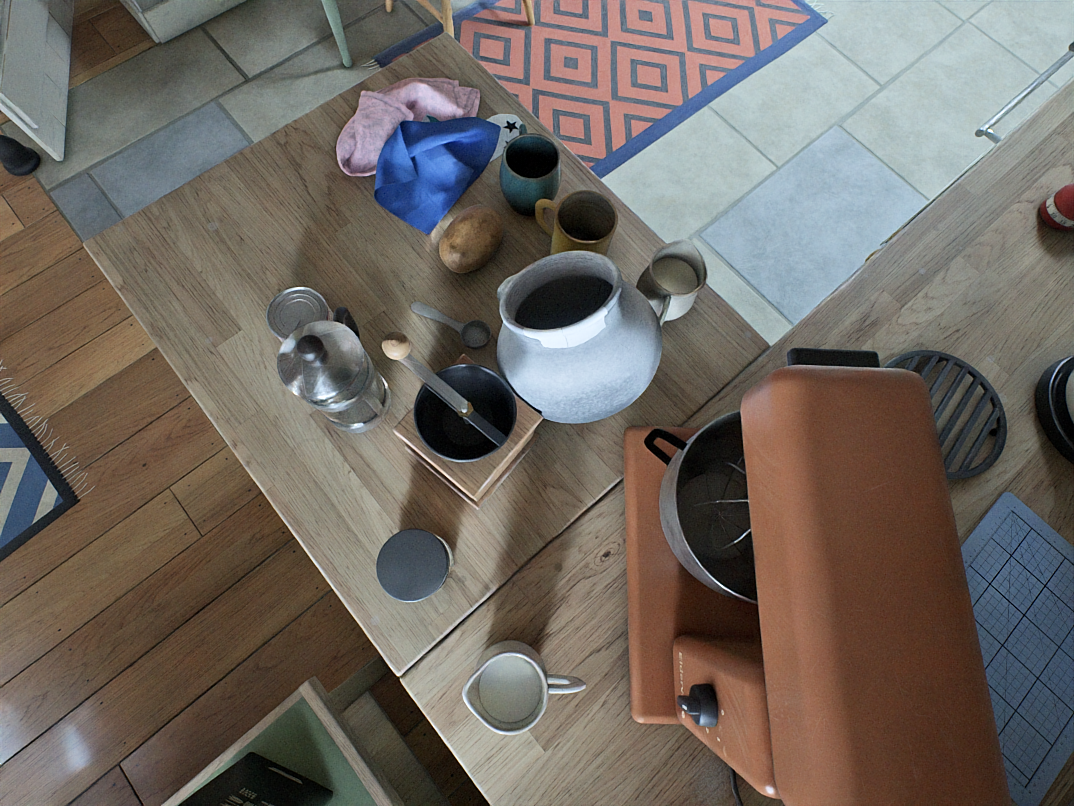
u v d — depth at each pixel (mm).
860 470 375
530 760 609
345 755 889
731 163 1979
